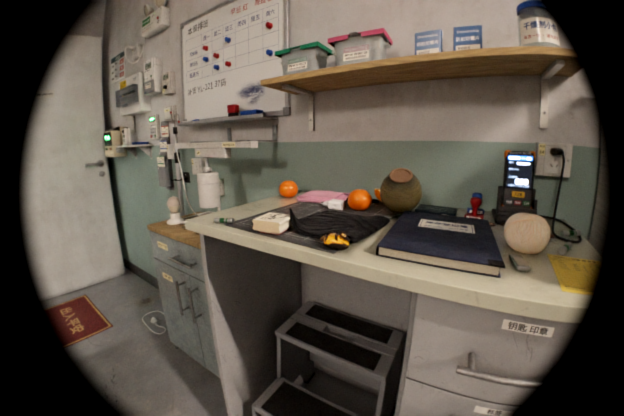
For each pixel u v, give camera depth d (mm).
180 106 1393
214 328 729
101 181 1922
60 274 1695
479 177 716
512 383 280
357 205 701
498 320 322
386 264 406
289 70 826
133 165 1816
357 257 433
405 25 748
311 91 928
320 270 1058
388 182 657
